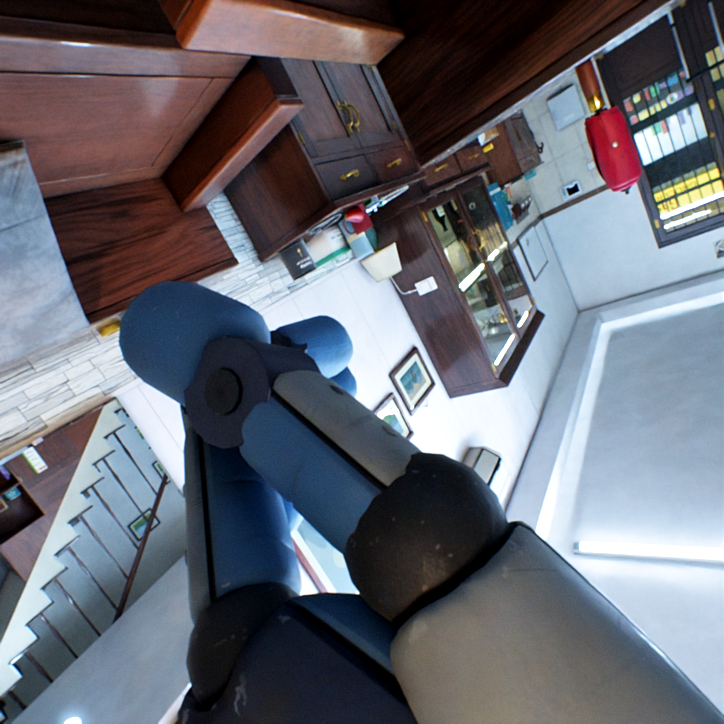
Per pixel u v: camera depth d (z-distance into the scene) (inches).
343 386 4.34
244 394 2.03
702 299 184.61
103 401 50.17
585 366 167.25
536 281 179.61
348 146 66.47
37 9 25.95
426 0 37.27
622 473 118.51
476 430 113.24
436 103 40.70
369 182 68.50
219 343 2.12
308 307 78.25
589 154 184.72
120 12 30.06
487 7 35.26
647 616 82.68
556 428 137.09
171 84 36.07
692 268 184.38
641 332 185.38
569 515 114.58
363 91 74.08
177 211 53.02
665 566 89.57
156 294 2.35
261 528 2.14
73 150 37.62
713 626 75.84
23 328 34.36
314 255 75.39
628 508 107.16
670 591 84.66
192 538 2.12
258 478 2.43
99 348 51.23
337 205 59.15
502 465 103.25
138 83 33.73
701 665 71.75
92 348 50.68
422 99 41.19
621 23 31.43
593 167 185.85
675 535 94.58
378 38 36.80
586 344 180.51
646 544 96.11
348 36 33.79
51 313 36.10
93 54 28.53
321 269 83.00
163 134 43.12
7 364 39.10
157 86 35.34
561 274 210.50
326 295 82.50
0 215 30.73
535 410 145.90
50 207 42.75
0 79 26.54
